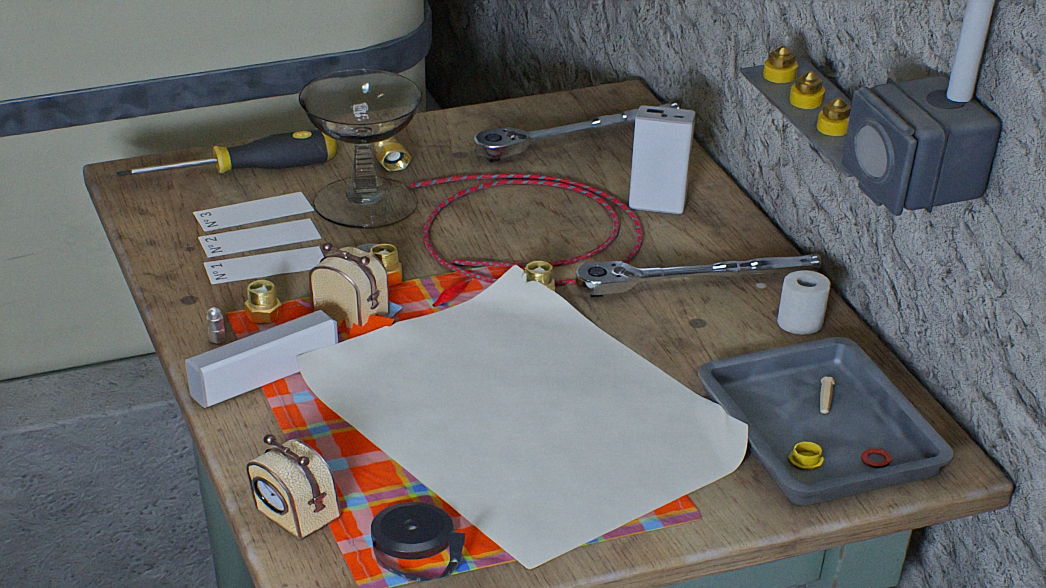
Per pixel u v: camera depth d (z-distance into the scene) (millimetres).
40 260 1926
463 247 1573
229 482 1335
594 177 1663
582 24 1931
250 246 1568
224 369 1380
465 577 1263
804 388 1426
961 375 1396
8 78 1765
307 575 1262
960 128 1234
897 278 1444
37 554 2074
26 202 1870
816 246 1560
